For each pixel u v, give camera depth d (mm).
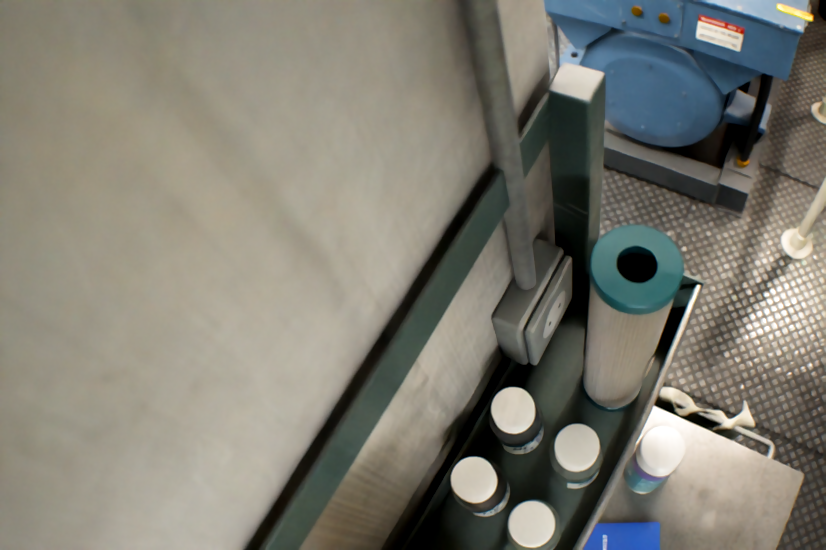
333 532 399
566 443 473
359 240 285
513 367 594
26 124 126
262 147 205
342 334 305
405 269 338
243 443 264
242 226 212
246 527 294
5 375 145
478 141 356
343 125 239
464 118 328
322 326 286
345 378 326
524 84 383
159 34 149
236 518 282
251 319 237
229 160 194
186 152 176
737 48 1358
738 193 1841
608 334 413
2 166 124
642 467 715
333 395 322
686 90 1630
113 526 205
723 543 778
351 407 317
